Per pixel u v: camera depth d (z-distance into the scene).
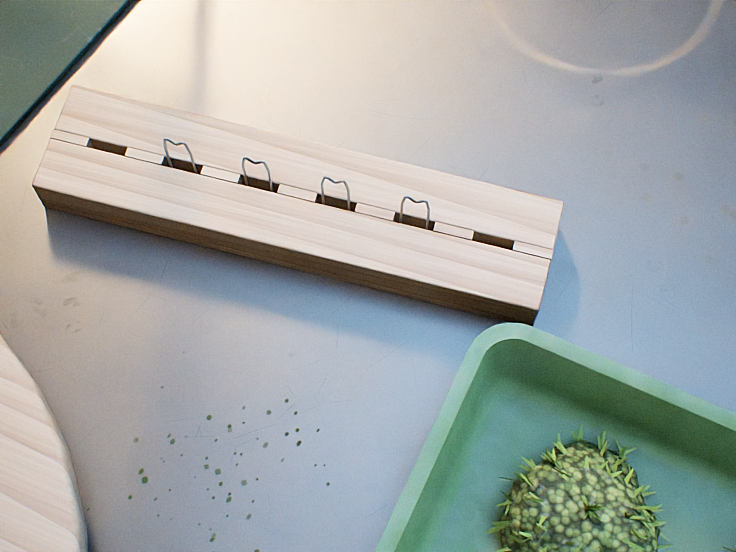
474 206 0.503
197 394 0.497
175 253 0.519
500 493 0.481
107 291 0.513
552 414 0.492
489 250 0.496
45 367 0.501
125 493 0.483
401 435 0.491
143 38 0.557
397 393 0.498
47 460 0.451
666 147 0.538
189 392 0.497
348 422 0.493
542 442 0.488
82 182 0.507
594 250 0.520
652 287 0.514
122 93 0.547
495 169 0.534
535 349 0.471
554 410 0.492
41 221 0.524
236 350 0.504
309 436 0.491
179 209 0.502
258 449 0.489
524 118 0.543
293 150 0.512
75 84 0.548
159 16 0.561
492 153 0.536
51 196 0.512
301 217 0.501
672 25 0.560
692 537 0.475
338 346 0.505
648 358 0.503
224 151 0.512
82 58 0.553
